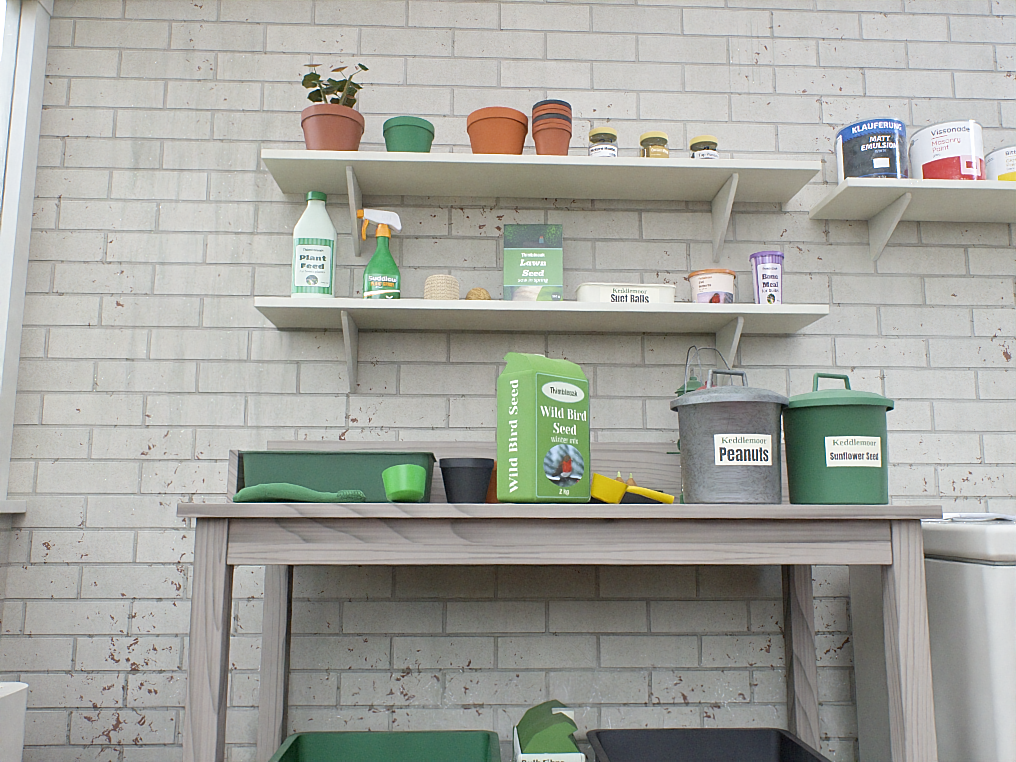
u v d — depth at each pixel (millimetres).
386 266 1827
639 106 2037
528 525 1339
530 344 1938
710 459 1398
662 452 1877
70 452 1855
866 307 1988
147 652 1801
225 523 1313
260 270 1935
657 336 1954
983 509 1929
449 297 1800
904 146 1878
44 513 1834
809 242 2005
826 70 2073
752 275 1900
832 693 1853
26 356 1882
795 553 1351
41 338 1889
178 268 1927
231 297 1923
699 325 1886
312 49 2020
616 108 2033
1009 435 1957
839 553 1354
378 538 1325
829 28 2090
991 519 1629
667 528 1348
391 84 2016
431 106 2012
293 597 1831
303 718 1796
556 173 1844
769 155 2033
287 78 2006
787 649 1805
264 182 1966
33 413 1864
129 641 1803
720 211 1931
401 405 1904
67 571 1818
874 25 2097
